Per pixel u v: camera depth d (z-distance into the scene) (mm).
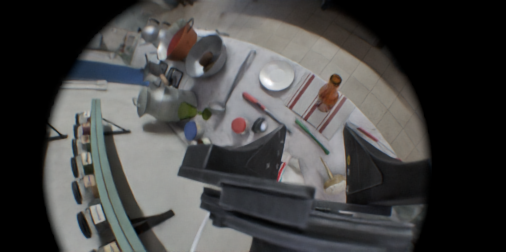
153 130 579
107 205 157
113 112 466
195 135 591
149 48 1214
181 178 484
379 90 603
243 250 399
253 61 432
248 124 505
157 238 277
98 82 499
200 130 615
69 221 133
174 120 604
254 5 868
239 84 494
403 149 583
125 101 593
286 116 436
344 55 678
